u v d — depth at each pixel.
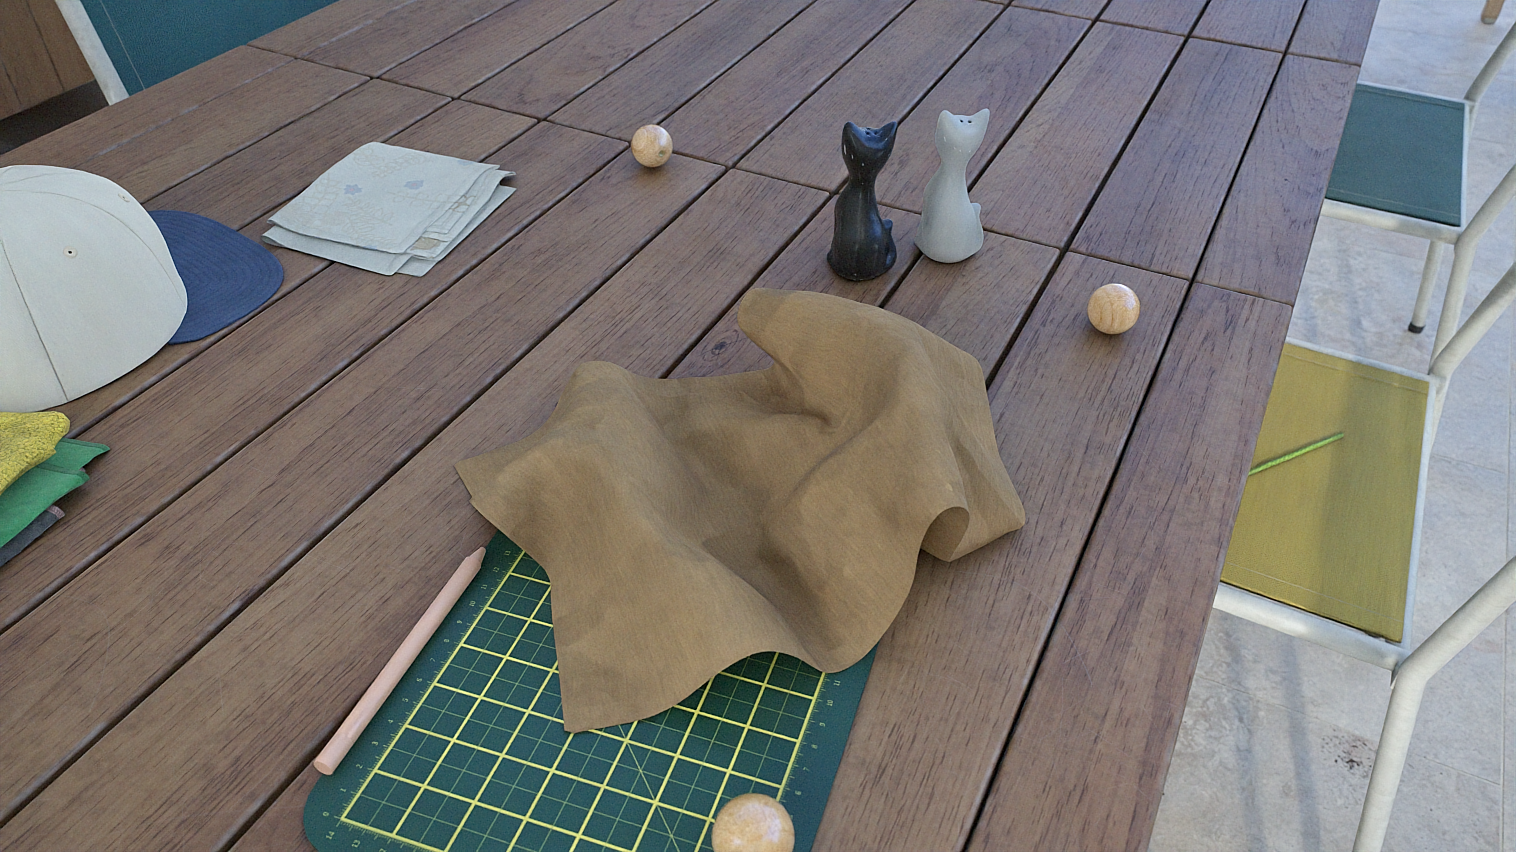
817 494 0.601
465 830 0.505
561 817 0.510
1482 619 0.890
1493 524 1.718
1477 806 1.365
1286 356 1.288
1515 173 1.411
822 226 0.900
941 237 0.846
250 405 0.729
